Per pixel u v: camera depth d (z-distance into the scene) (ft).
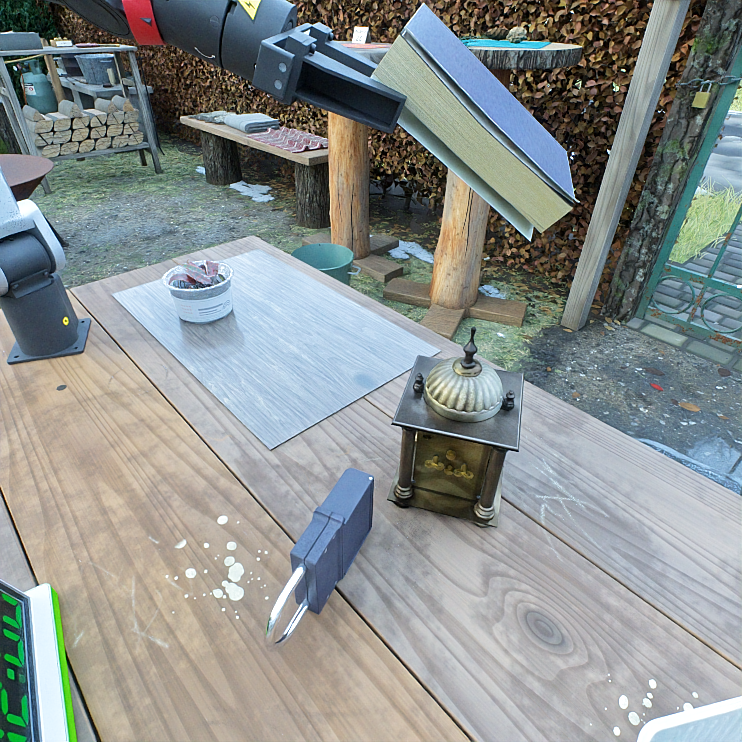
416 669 1.131
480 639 1.187
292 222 10.372
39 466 1.609
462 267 6.800
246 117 10.765
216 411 1.838
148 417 1.806
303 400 1.885
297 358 2.108
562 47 5.164
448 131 1.170
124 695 1.080
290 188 12.269
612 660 1.152
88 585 1.283
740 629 1.213
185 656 1.147
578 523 1.459
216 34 1.079
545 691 1.098
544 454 1.683
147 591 1.272
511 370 6.238
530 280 8.302
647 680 1.118
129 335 2.249
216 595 1.266
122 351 2.147
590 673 1.129
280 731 1.031
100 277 8.187
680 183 5.965
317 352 2.147
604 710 1.069
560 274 7.823
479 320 7.225
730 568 1.347
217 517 1.459
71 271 8.355
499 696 1.089
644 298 6.862
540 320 7.249
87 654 1.147
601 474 1.614
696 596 1.281
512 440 1.226
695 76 5.433
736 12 4.984
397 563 1.346
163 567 1.327
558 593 1.283
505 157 1.181
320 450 1.684
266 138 10.016
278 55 0.963
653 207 6.273
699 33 5.262
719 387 6.013
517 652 1.164
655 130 6.217
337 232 8.281
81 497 1.511
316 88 1.137
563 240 7.957
